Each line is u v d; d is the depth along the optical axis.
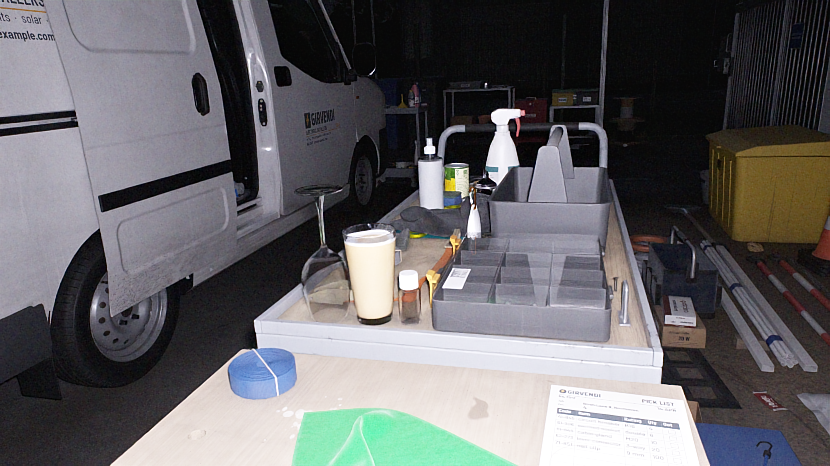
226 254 2.796
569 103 8.275
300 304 1.016
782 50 5.685
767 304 2.691
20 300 1.848
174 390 2.315
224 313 3.041
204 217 2.584
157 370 2.480
